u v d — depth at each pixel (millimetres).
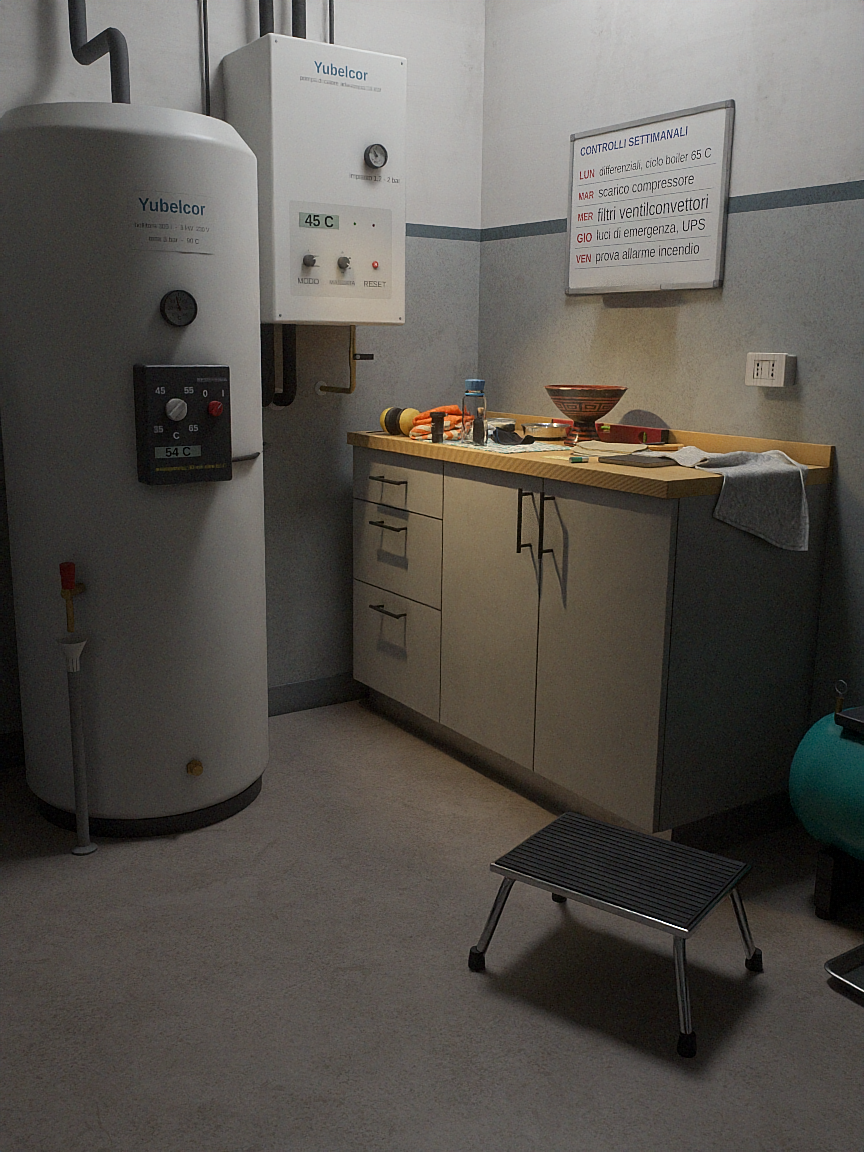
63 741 2558
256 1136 1634
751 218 2667
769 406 2683
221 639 2590
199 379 2376
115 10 2815
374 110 2949
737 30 2642
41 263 2318
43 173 2275
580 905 2318
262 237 2900
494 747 2903
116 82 2493
